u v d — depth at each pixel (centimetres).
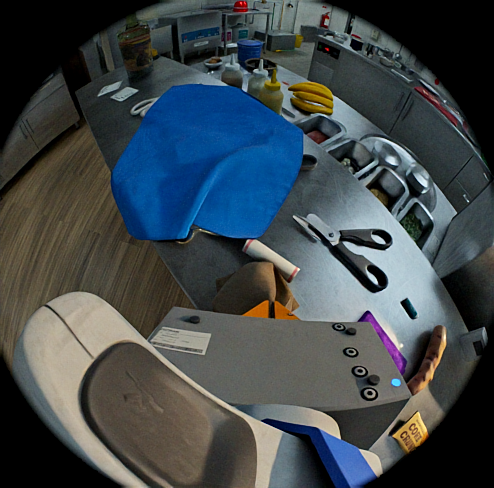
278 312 17.8
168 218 36.1
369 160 54.8
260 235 34.8
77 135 189.0
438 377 27.1
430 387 26.5
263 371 9.0
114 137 44.9
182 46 196.2
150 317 126.2
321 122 60.2
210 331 11.7
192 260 34.4
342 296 33.2
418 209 49.3
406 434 22.0
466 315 34.9
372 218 38.8
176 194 38.5
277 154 41.3
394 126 153.2
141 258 139.5
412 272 35.1
